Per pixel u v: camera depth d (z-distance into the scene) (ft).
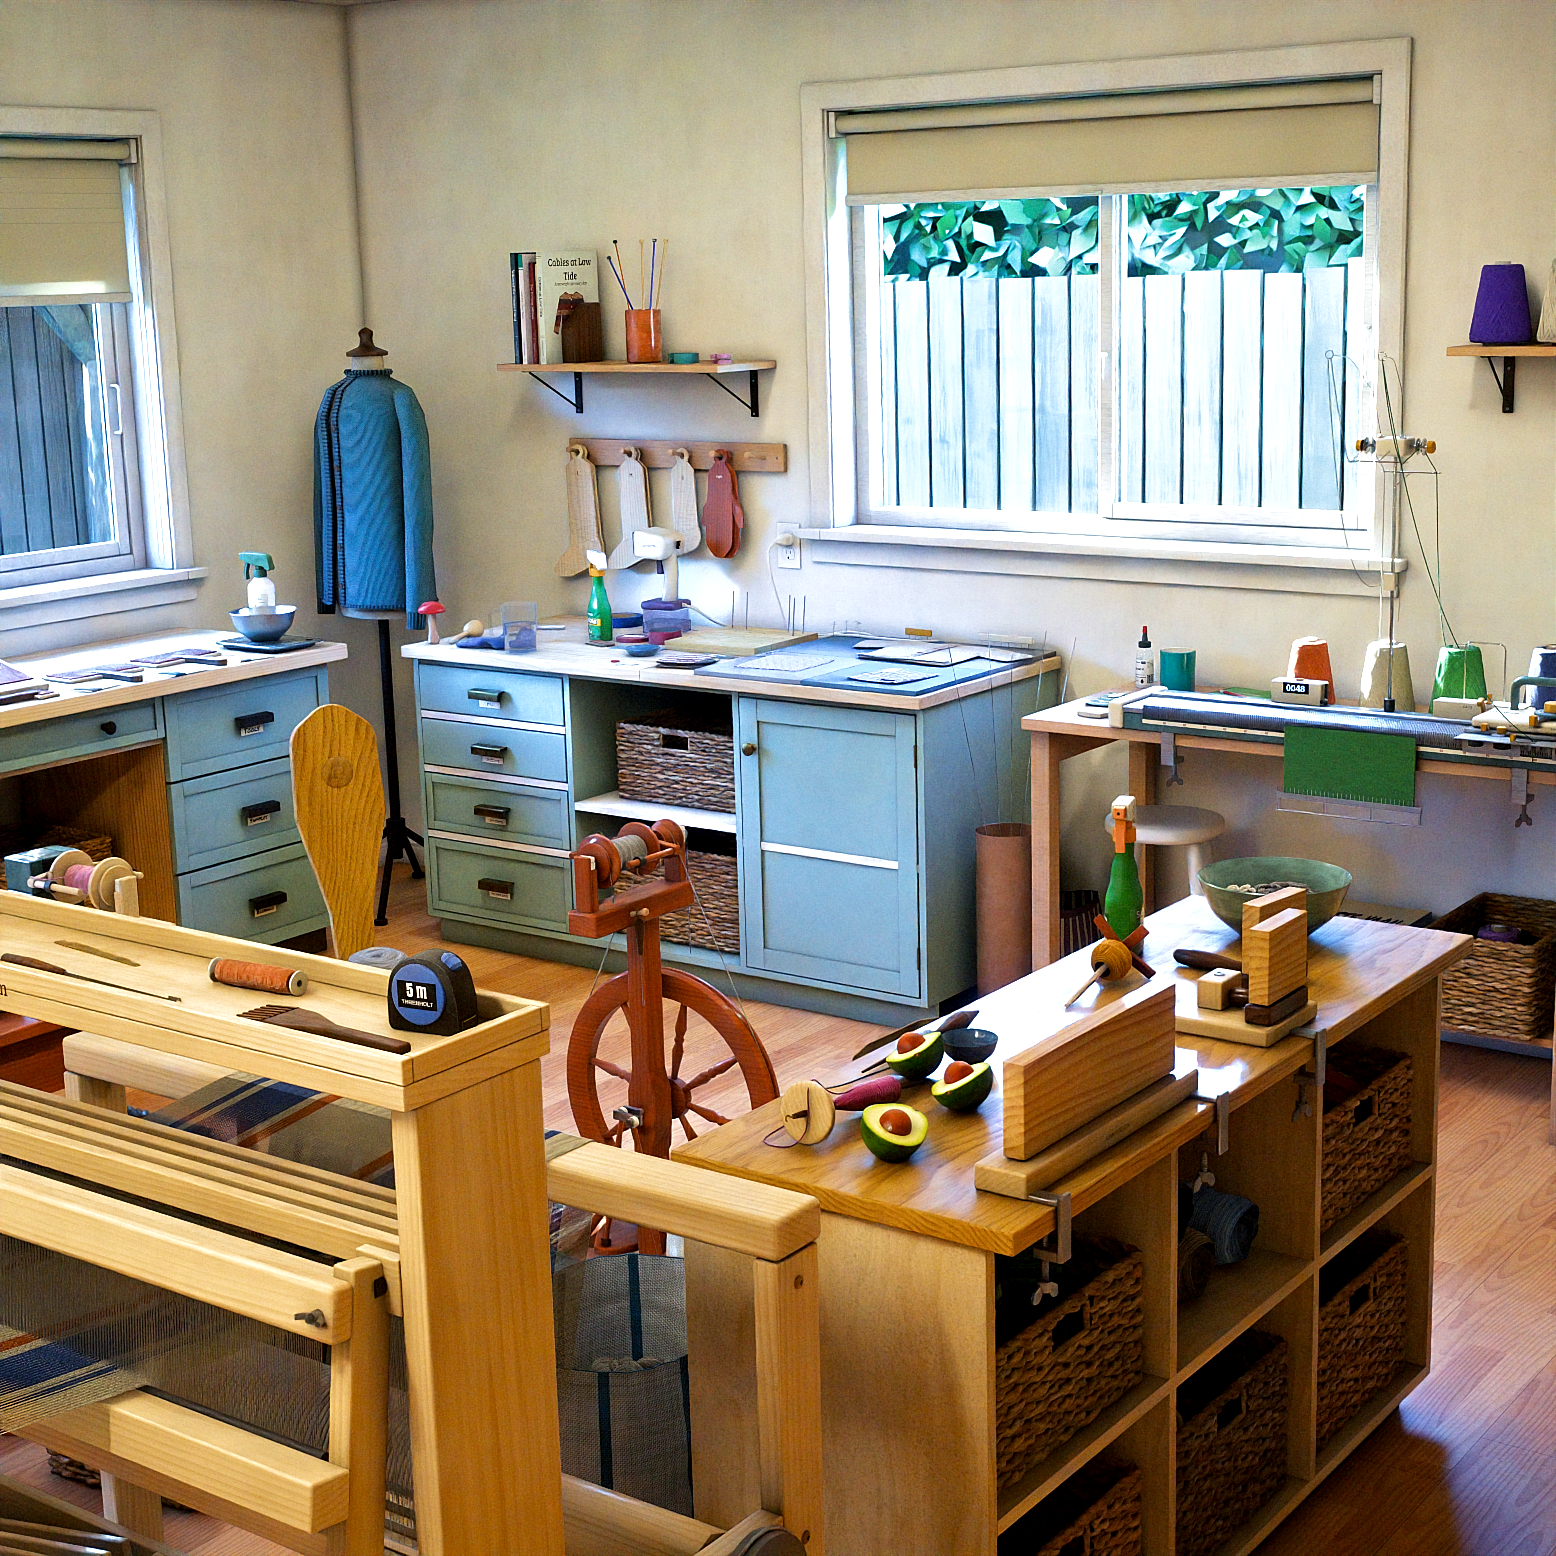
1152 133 17.647
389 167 21.911
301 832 14.700
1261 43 16.871
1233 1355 10.736
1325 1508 11.016
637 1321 10.887
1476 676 16.103
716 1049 17.631
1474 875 17.064
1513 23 15.837
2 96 19.088
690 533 20.454
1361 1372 11.316
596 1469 9.648
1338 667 17.382
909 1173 8.614
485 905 20.151
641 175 20.253
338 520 20.972
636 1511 7.944
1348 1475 11.305
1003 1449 8.593
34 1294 7.252
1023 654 18.337
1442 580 16.809
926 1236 8.324
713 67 19.625
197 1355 7.151
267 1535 7.200
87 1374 7.058
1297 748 15.655
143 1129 7.585
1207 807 18.208
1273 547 17.729
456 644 19.829
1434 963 10.983
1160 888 18.574
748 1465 9.014
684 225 20.085
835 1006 18.316
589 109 20.448
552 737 19.333
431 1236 6.411
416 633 22.790
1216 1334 9.846
